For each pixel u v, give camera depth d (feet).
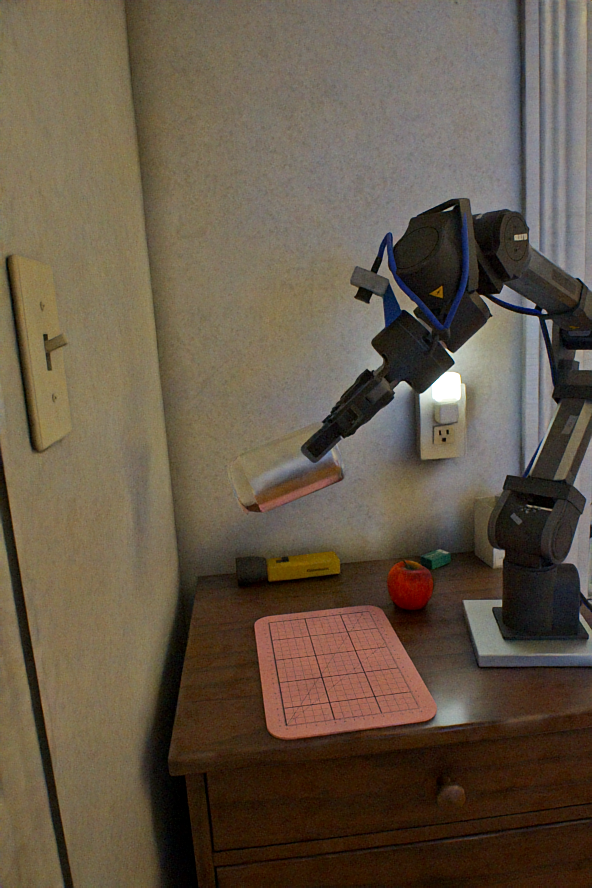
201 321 3.291
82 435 1.677
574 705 2.144
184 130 3.111
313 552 3.581
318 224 3.252
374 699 2.240
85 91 1.997
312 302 3.323
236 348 3.333
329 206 3.240
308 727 2.108
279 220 3.231
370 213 3.264
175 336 3.294
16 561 1.013
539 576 2.452
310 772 2.129
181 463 3.421
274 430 3.432
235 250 3.240
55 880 1.050
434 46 3.139
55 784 1.096
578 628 2.510
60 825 1.108
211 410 3.382
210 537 3.512
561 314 2.481
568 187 3.277
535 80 3.152
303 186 3.211
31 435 1.270
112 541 1.931
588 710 2.118
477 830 2.243
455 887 2.275
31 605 1.033
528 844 2.268
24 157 1.354
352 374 3.412
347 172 3.216
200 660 2.594
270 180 3.191
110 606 1.838
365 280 2.006
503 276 2.039
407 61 3.141
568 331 2.672
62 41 1.742
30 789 1.001
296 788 2.136
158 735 2.439
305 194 3.219
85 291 1.825
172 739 2.105
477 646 2.460
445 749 2.159
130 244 2.674
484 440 3.547
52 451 1.410
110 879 1.581
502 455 3.573
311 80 3.119
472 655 2.504
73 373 1.633
